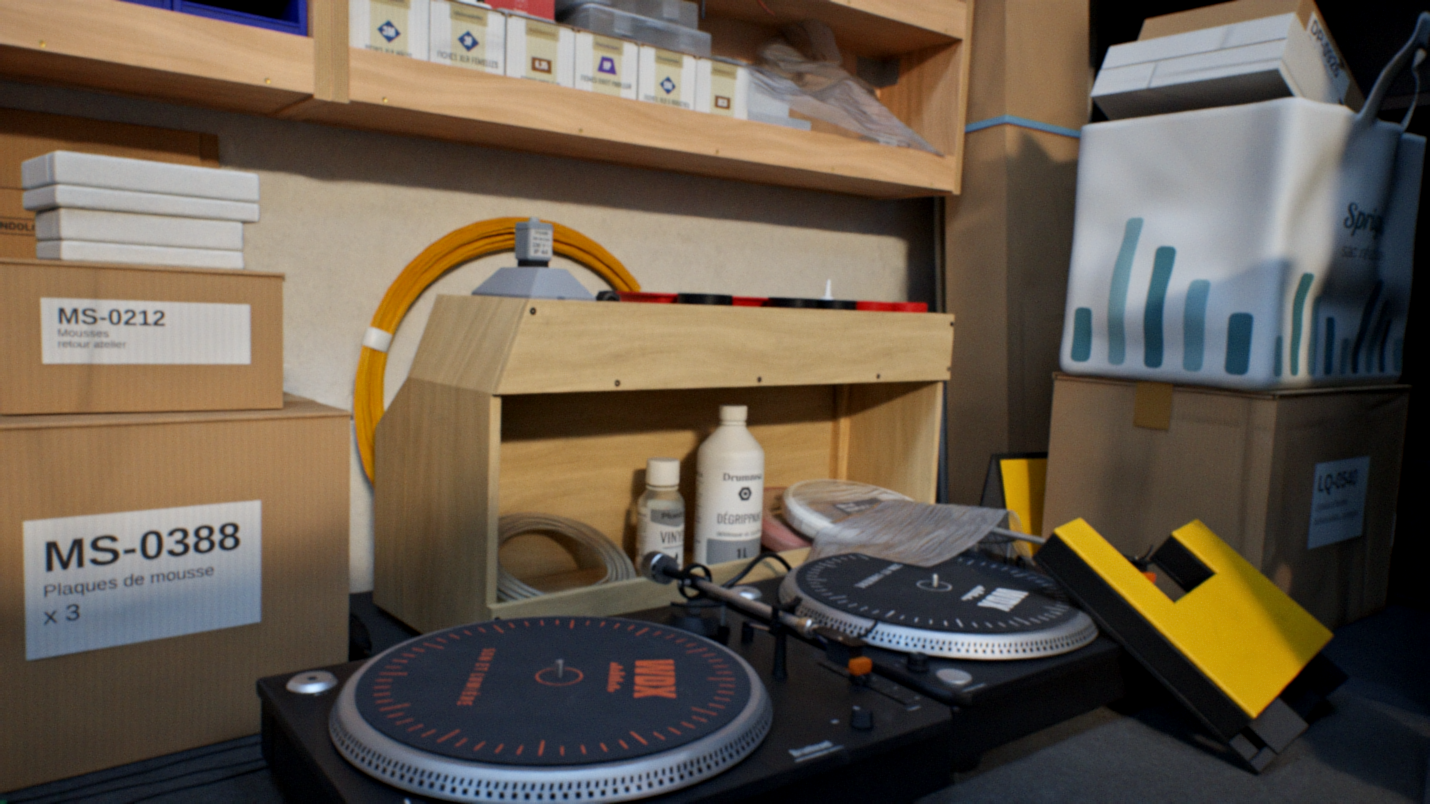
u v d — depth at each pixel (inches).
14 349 32.34
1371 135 50.13
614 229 60.98
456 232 54.03
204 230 36.45
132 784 32.49
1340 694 45.13
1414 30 69.50
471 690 29.78
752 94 60.62
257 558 35.66
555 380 41.34
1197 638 38.65
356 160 51.46
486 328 41.96
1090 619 40.03
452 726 27.31
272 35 41.50
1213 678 37.16
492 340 41.28
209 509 34.50
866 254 74.06
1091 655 38.22
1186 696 37.93
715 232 65.56
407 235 53.43
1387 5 70.70
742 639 37.90
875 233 74.38
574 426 51.45
